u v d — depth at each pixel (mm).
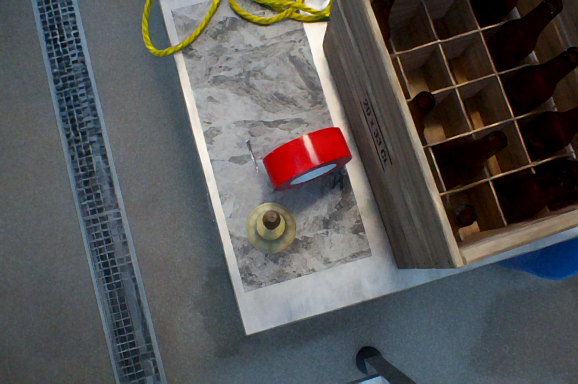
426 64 855
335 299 835
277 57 887
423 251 680
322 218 852
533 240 588
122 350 1682
